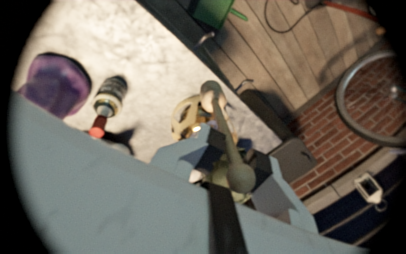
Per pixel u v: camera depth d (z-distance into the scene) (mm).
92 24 202
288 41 1182
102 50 225
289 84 1428
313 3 1024
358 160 1102
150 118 314
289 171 1076
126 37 223
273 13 1040
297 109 1631
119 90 237
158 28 225
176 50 249
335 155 1226
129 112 297
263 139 421
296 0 1008
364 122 1174
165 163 55
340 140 1246
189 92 297
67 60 211
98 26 206
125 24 212
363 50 1349
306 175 1309
